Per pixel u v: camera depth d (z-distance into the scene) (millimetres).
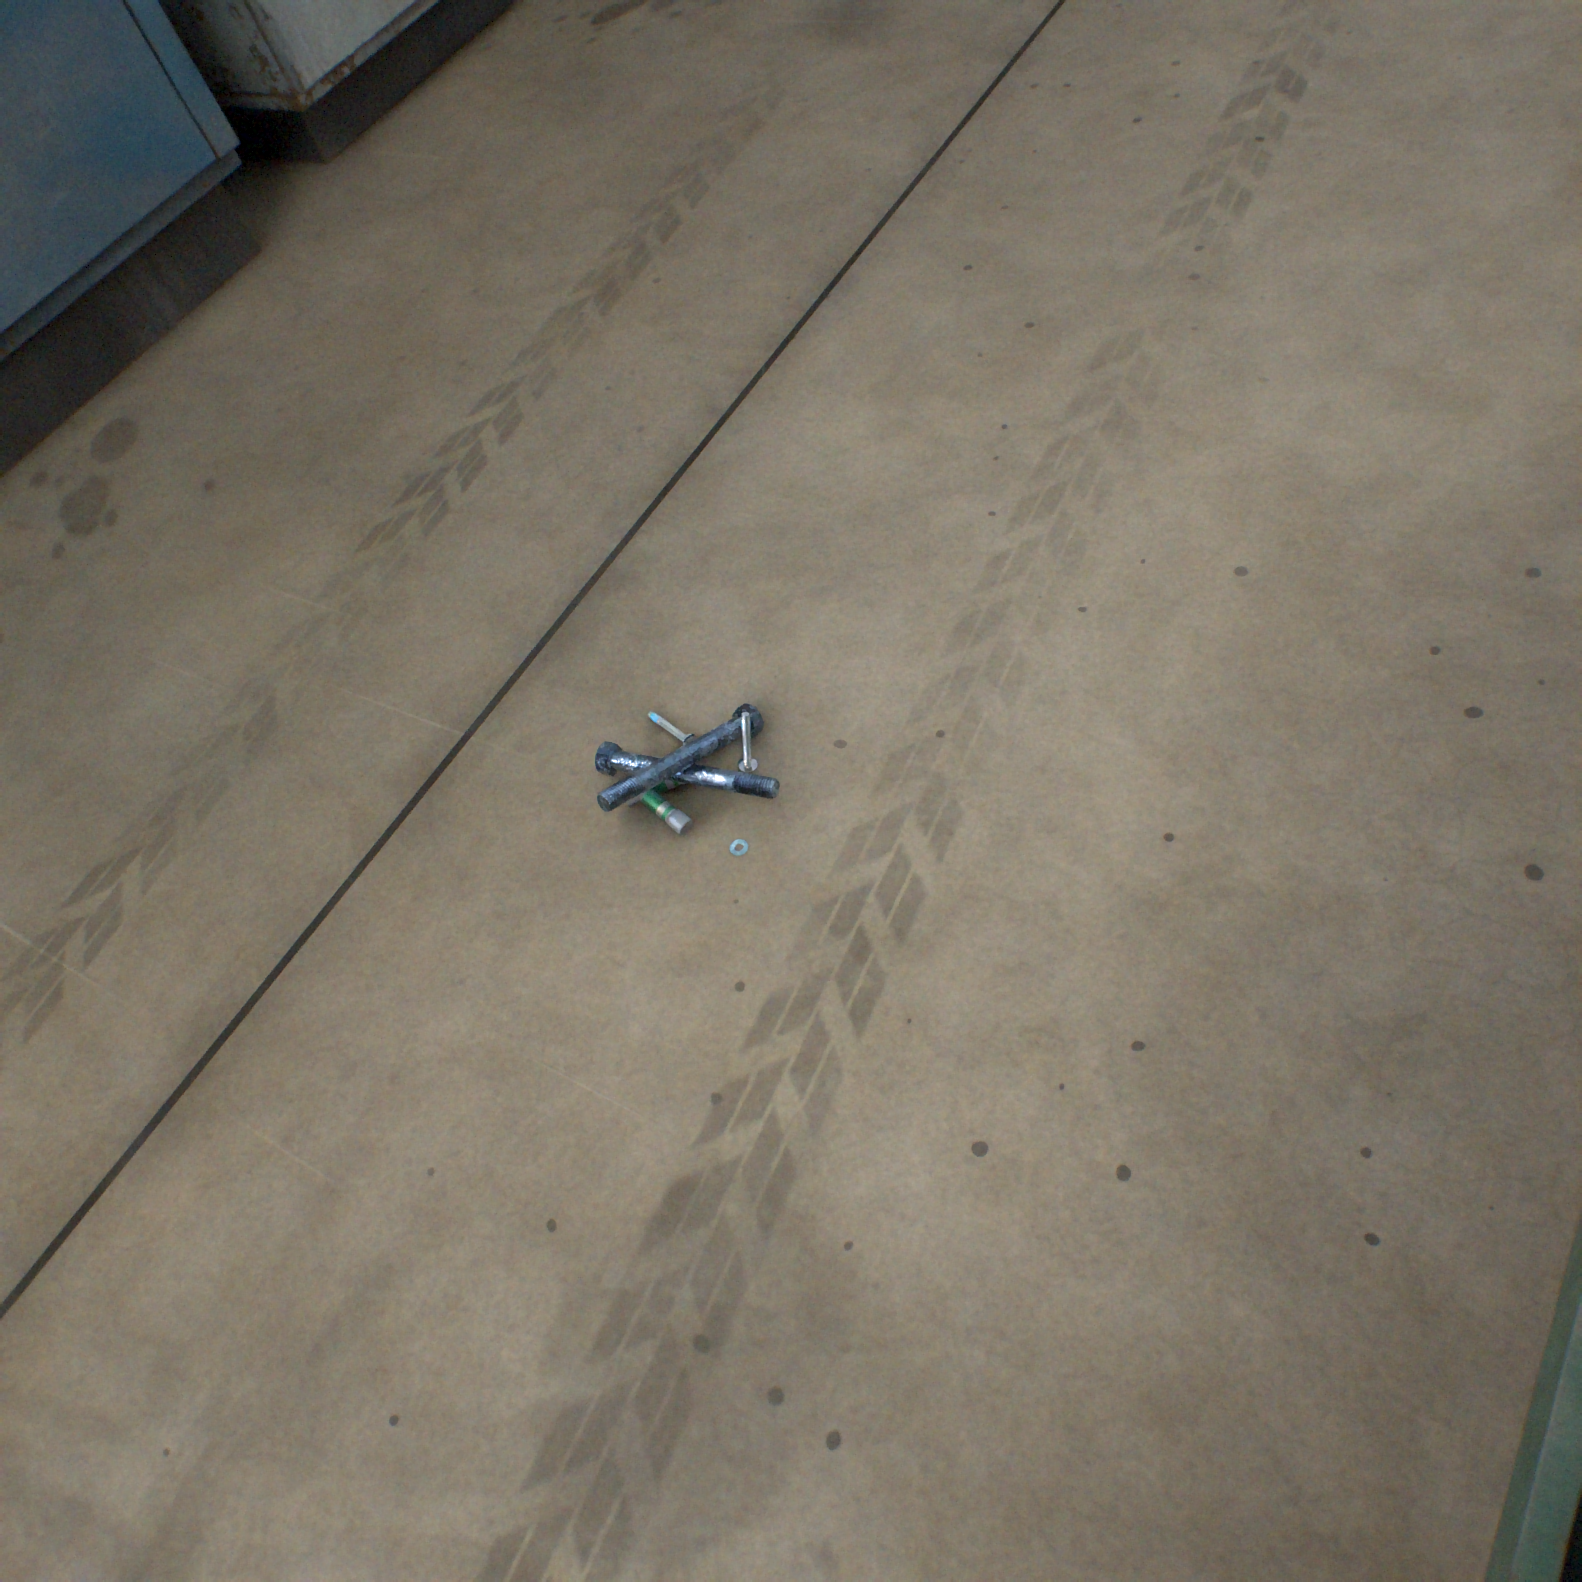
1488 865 721
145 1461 703
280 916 915
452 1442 670
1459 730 776
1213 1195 652
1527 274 999
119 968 922
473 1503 650
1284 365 1004
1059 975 744
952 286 1172
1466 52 1196
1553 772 745
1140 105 1277
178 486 1287
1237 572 891
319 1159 790
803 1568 598
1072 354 1074
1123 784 811
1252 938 729
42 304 1337
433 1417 680
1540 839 723
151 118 1354
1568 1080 644
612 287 1313
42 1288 783
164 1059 864
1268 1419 589
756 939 808
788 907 816
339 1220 762
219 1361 727
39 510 1324
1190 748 815
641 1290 694
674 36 1639
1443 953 697
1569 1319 422
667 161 1445
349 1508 663
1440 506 882
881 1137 712
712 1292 684
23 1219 815
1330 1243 626
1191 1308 624
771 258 1273
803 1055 753
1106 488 970
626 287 1307
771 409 1128
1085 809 806
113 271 1418
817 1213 695
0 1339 769
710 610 995
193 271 1493
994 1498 596
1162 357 1044
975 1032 736
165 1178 808
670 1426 649
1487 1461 560
